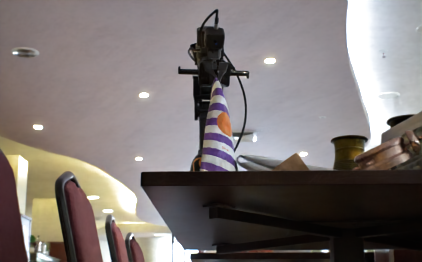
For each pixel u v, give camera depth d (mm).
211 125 1547
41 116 7444
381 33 5801
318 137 8308
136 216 15990
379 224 1774
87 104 7033
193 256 2855
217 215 1483
